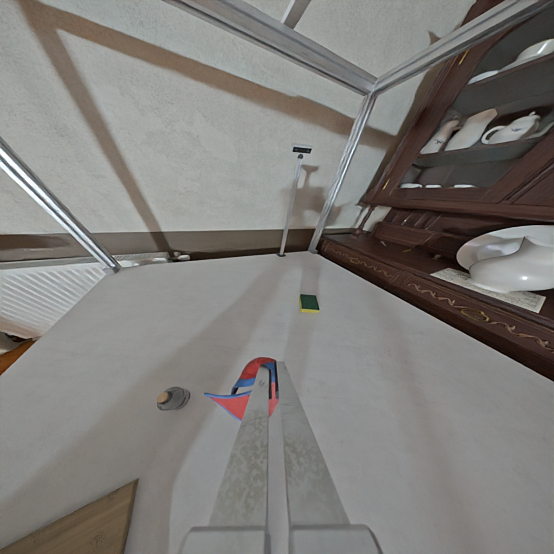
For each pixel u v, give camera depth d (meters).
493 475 0.239
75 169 0.596
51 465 0.218
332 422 0.282
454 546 0.186
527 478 0.238
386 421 0.289
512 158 0.675
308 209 1.141
